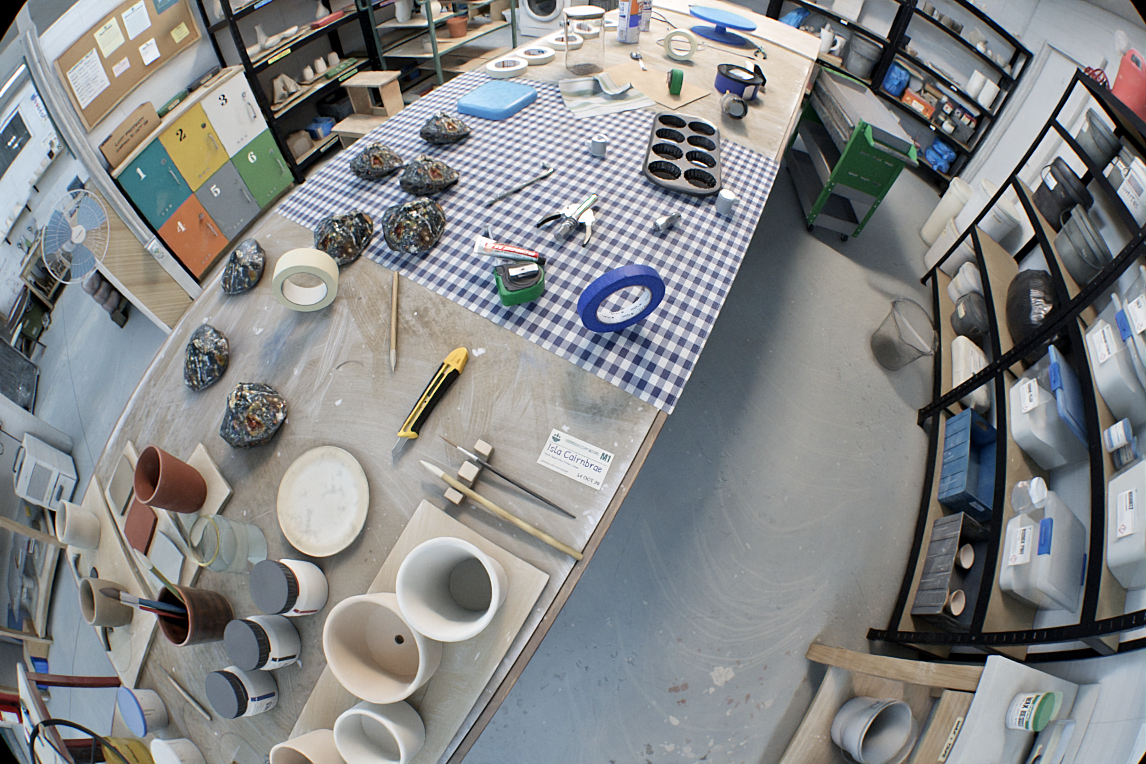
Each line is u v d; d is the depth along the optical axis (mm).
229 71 1187
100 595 264
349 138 2132
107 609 268
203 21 944
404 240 616
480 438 515
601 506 485
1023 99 1176
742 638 1174
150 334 1607
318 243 606
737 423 1510
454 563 414
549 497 487
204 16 926
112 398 1411
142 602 259
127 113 885
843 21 1828
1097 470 426
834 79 1619
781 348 1663
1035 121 1099
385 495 478
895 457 1460
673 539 1324
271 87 1599
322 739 285
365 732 325
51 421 1268
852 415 1539
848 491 1398
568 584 445
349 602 331
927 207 2345
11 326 1087
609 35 1162
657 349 578
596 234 670
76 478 1130
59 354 1517
